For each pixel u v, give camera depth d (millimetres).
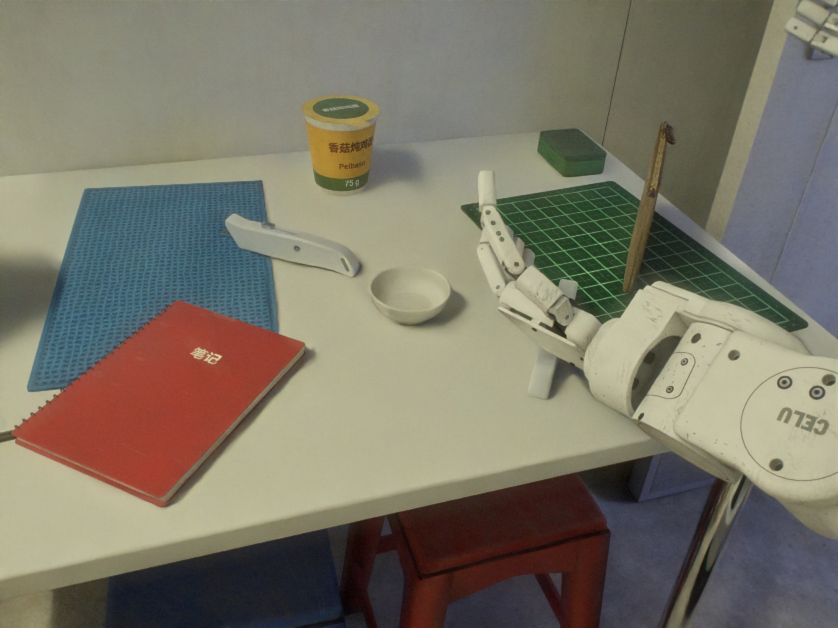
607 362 533
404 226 956
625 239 951
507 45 1133
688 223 1001
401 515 964
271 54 1035
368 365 736
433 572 913
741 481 868
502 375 734
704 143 1353
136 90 1007
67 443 615
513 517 965
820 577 1457
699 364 489
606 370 534
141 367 693
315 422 670
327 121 942
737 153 1157
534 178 1086
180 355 709
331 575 885
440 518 957
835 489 392
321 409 683
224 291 818
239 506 591
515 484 652
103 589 1359
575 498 995
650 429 509
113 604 840
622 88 1237
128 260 855
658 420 489
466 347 766
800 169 1184
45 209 945
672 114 1296
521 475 648
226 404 661
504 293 606
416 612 936
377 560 1438
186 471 599
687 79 1266
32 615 1312
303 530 601
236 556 897
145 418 642
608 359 533
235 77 1037
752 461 423
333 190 1007
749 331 479
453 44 1106
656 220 996
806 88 1098
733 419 440
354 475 623
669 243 949
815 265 1325
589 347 557
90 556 549
